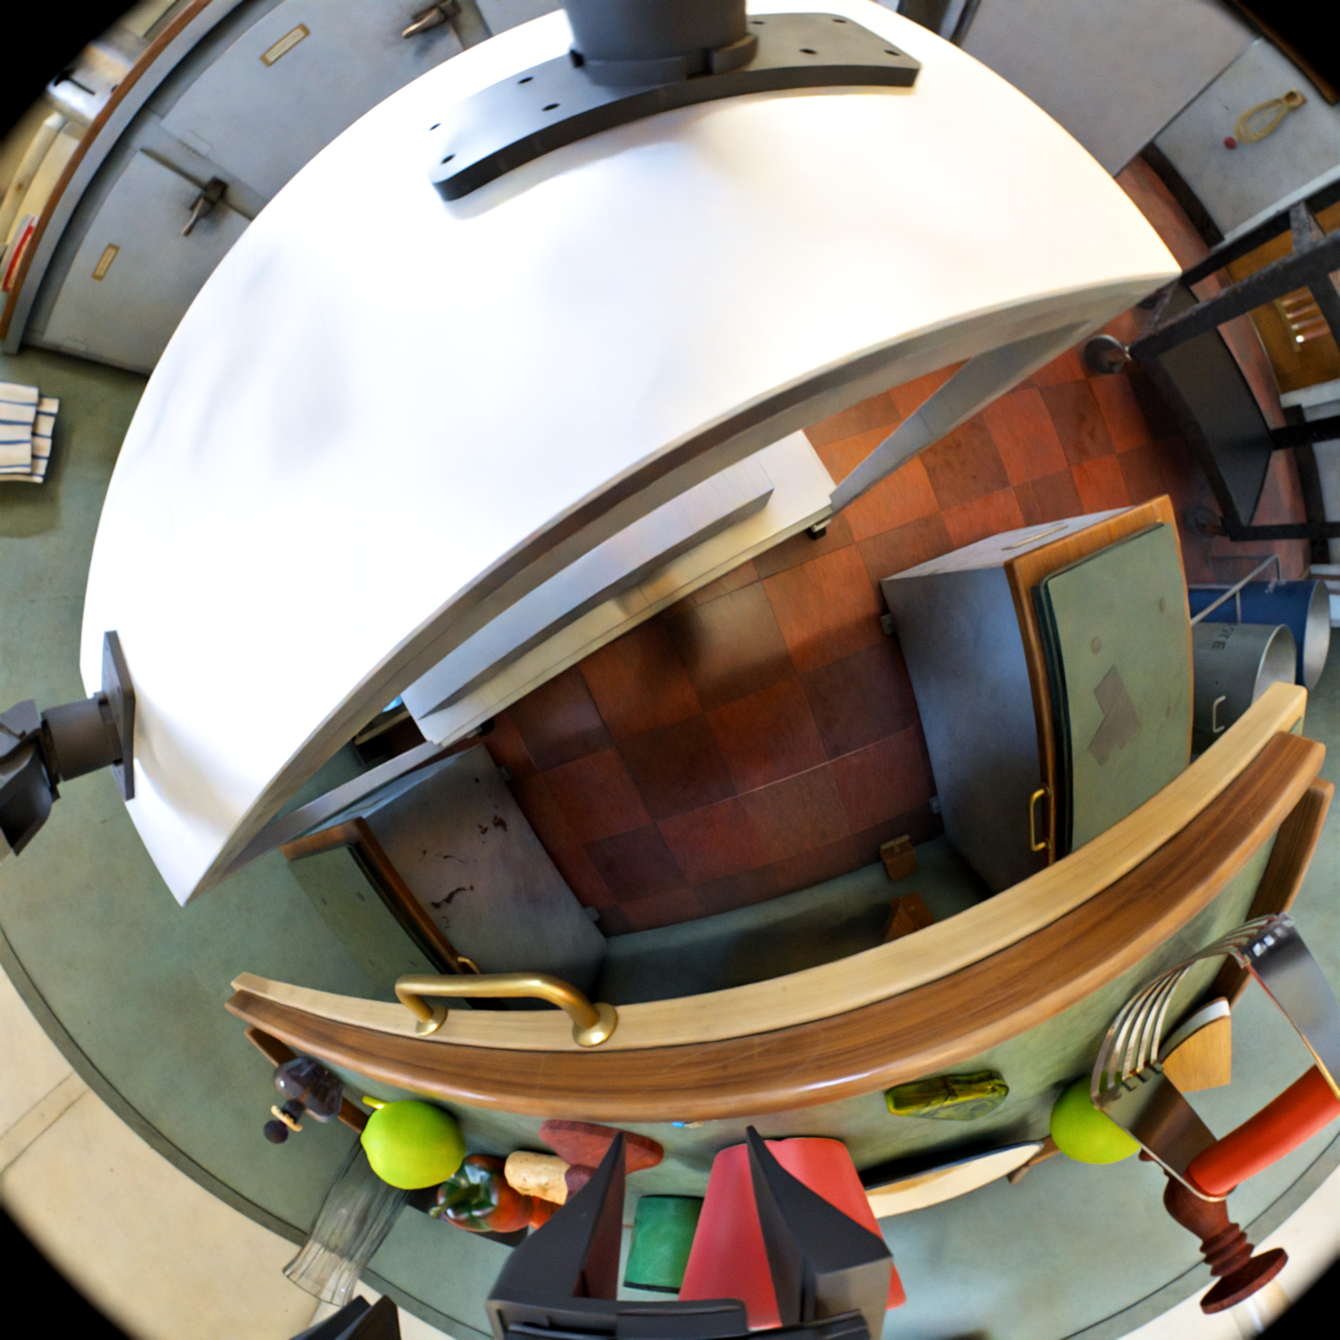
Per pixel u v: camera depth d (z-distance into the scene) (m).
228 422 0.084
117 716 0.120
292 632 0.098
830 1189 0.087
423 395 0.080
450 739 0.683
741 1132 0.120
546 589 0.496
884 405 0.684
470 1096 0.093
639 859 0.935
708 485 0.455
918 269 0.064
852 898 0.819
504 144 0.051
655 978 0.801
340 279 0.071
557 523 0.087
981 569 0.409
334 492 0.087
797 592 0.781
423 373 0.079
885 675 0.799
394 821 0.553
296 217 0.061
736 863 0.917
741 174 0.061
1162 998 0.094
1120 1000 0.093
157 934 0.230
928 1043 0.073
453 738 0.682
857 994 0.100
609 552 0.481
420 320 0.075
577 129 0.054
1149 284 0.053
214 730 0.113
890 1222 0.181
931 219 0.059
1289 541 0.523
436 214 0.066
